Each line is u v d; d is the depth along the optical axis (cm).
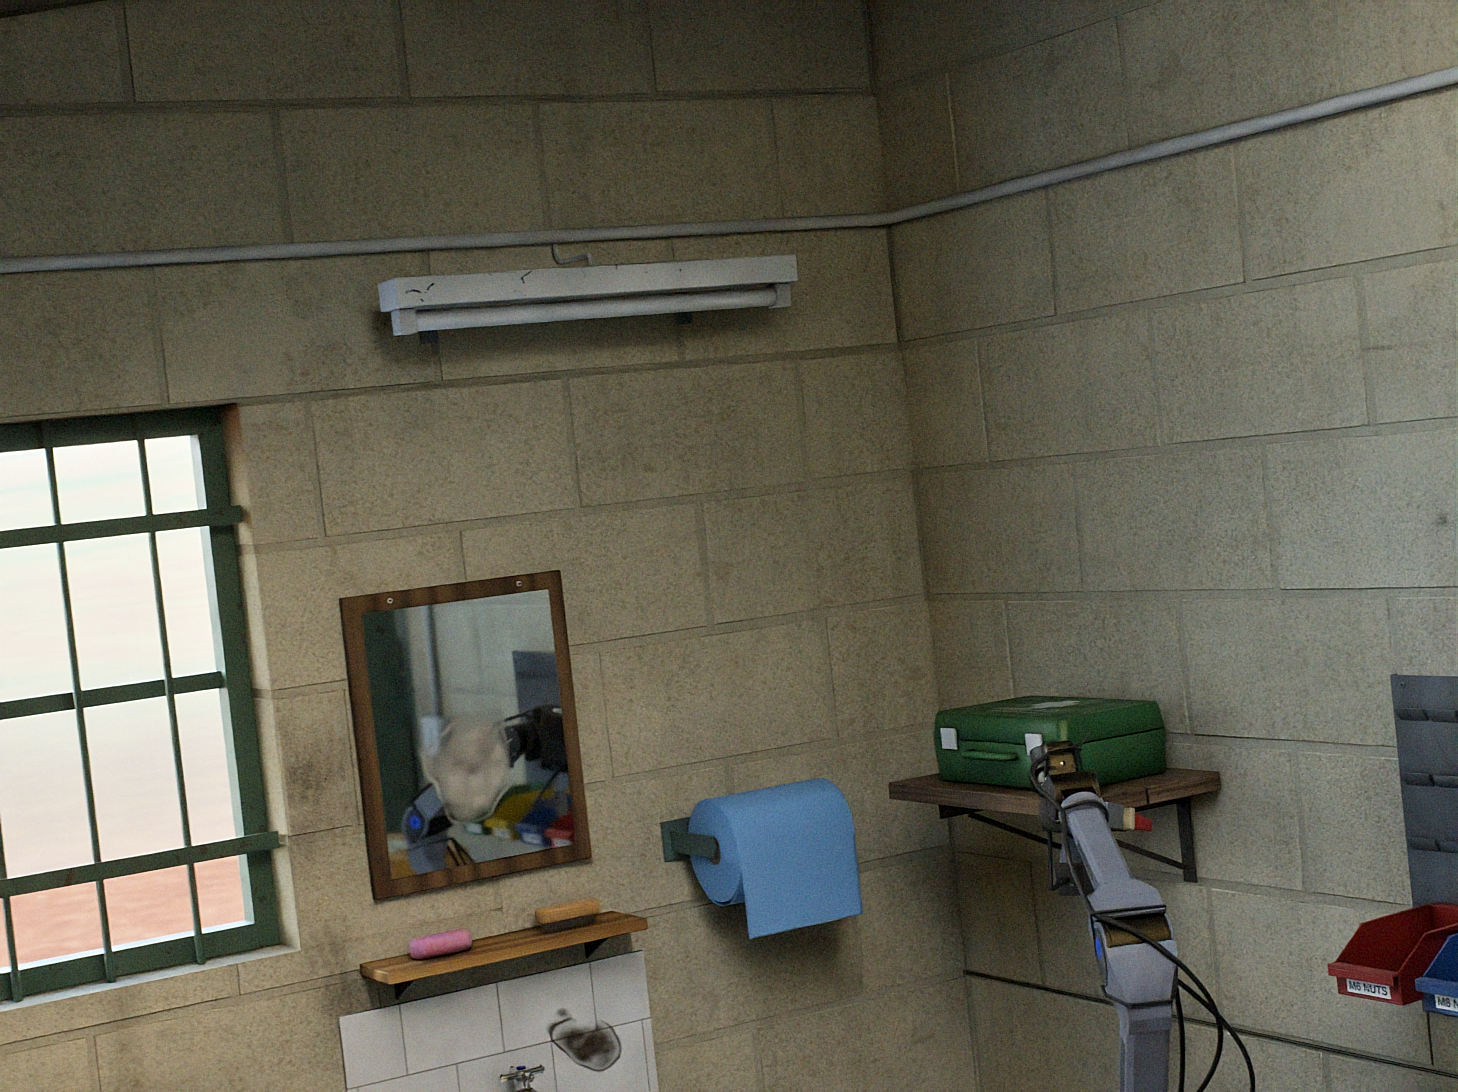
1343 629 311.2
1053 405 357.1
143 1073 324.8
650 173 366.3
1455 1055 302.7
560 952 356.0
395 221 345.5
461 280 332.8
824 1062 378.3
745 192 374.6
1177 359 332.6
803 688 378.0
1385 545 303.3
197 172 331.1
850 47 384.8
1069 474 355.7
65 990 326.1
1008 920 381.0
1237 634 328.4
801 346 379.1
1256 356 319.3
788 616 377.2
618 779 361.7
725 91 373.5
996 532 372.5
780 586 376.2
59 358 321.2
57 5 318.9
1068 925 368.0
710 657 369.8
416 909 344.9
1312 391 311.2
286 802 335.4
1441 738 297.0
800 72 380.1
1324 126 304.2
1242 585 326.6
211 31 332.4
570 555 358.1
